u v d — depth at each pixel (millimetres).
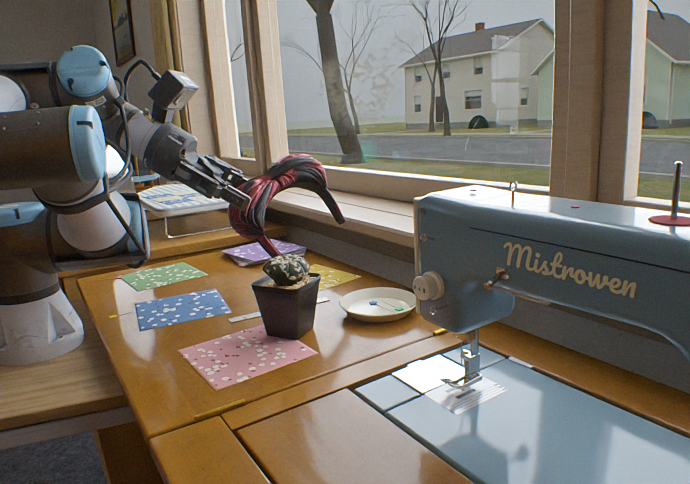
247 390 528
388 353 592
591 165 704
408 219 911
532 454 407
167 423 476
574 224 333
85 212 572
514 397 490
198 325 705
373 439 437
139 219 692
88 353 694
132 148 727
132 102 2761
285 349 616
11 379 624
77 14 3347
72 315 721
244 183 761
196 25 1896
